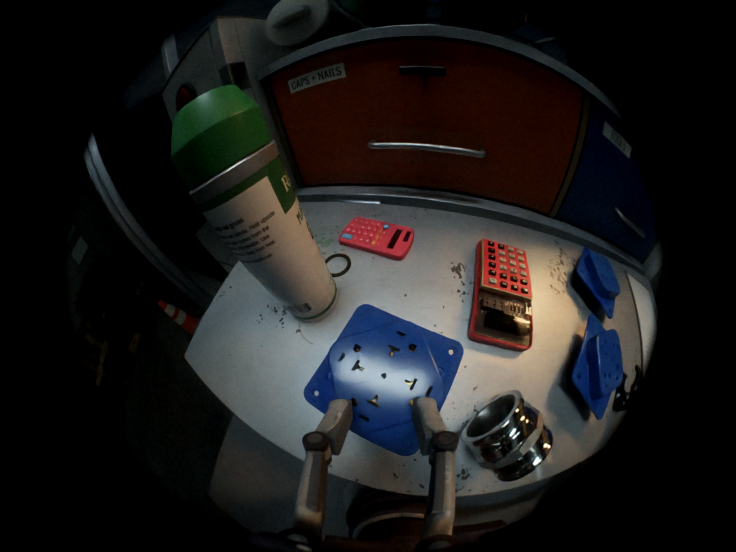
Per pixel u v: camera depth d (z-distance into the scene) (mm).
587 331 91
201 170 59
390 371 116
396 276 223
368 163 331
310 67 183
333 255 258
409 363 117
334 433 60
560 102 79
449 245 241
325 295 182
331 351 131
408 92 197
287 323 203
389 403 101
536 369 116
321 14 88
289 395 149
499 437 61
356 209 325
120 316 775
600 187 119
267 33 110
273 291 146
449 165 279
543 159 178
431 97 192
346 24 141
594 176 118
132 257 1097
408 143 249
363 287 220
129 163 350
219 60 105
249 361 175
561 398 81
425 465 90
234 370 168
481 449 66
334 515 107
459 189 308
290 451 109
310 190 410
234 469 156
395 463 97
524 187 239
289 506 114
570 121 90
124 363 682
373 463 99
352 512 77
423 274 219
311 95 233
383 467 96
